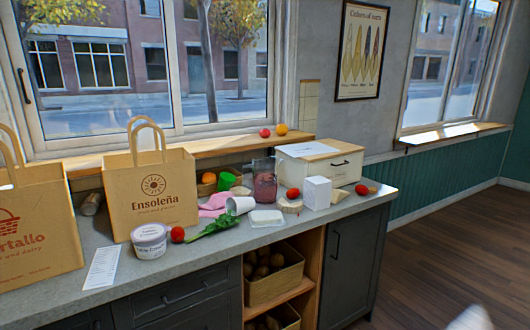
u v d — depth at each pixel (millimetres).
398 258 2414
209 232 1054
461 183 3412
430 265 2328
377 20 1969
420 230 2836
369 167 2374
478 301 1967
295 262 1465
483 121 3285
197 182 1544
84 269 894
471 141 3239
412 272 2247
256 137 1613
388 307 1916
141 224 1048
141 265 913
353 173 1538
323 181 1251
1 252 771
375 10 1933
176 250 988
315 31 1728
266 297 1343
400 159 2581
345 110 2051
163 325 983
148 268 899
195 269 957
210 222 1169
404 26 2132
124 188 984
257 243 1072
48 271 849
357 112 2123
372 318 1831
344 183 1517
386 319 1824
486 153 3555
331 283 1457
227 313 1132
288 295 1364
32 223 793
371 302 1734
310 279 1467
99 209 1276
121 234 1026
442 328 1761
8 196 747
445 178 3157
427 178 2941
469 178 3494
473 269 2283
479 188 3742
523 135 3693
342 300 1559
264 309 1292
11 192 748
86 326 845
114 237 1019
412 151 2642
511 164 3849
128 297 885
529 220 3030
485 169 3680
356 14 1856
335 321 1582
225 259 1013
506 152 3873
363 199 1380
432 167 2932
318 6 1690
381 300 1974
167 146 1421
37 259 824
